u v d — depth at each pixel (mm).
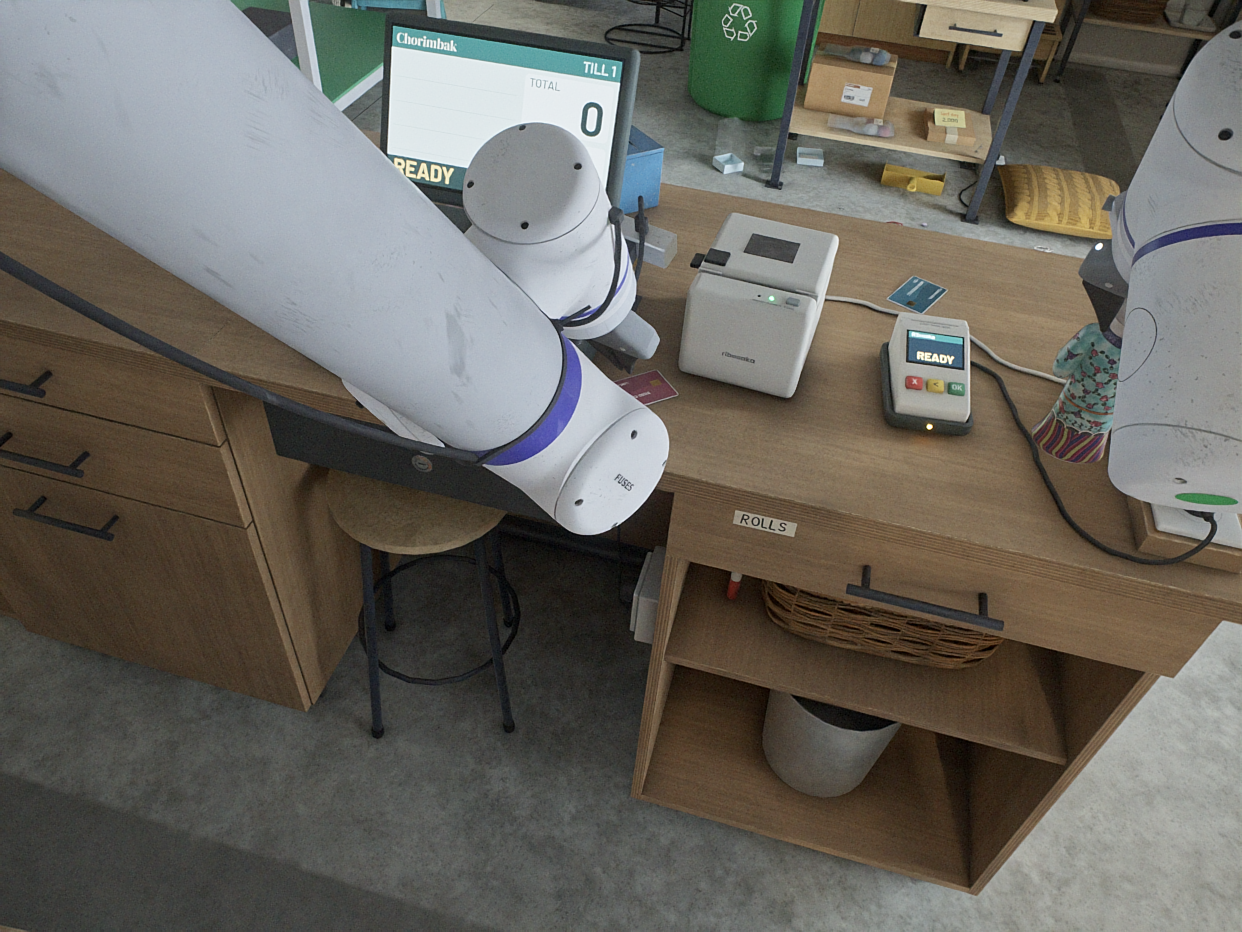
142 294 1170
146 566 1459
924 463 1018
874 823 1547
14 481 1396
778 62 3720
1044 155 3812
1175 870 1616
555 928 1488
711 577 1399
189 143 309
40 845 1537
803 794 1578
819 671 1285
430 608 1942
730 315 1026
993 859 1399
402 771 1671
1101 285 719
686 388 1091
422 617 1924
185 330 1119
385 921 1481
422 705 1772
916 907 1545
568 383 540
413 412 486
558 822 1618
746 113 3861
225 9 318
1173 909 1566
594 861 1571
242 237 344
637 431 593
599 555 1873
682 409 1062
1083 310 1268
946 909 1545
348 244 375
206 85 306
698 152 3643
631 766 1704
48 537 1482
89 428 1252
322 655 1658
